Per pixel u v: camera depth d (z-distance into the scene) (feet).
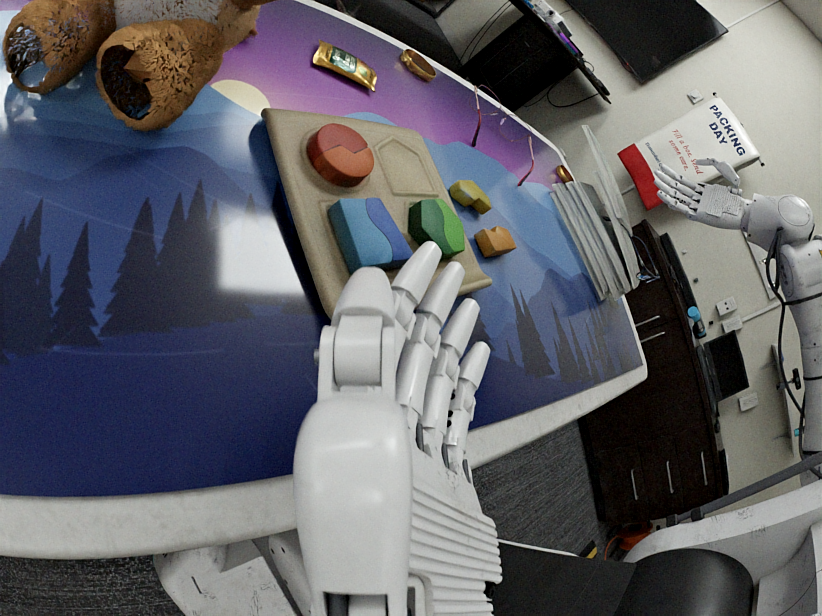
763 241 1.262
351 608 0.167
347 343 0.226
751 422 4.552
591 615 0.643
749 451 4.486
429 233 0.944
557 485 5.149
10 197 0.365
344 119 0.943
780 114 3.782
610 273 1.917
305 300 0.744
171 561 1.151
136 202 0.558
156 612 1.609
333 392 0.215
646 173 5.809
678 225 5.846
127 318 0.495
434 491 0.346
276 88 0.909
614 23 6.062
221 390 0.568
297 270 0.757
